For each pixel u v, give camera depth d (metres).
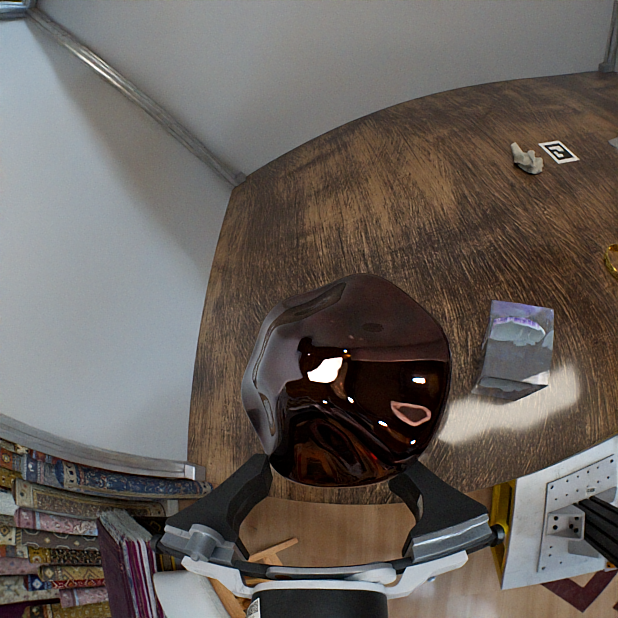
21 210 0.214
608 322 0.124
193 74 0.446
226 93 0.519
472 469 0.182
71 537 0.535
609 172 0.132
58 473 0.543
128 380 0.364
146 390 0.389
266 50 0.409
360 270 0.379
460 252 0.296
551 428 0.142
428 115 0.446
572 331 0.163
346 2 0.266
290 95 0.540
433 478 0.105
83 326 0.314
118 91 0.401
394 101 0.529
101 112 0.361
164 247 0.511
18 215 0.209
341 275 0.394
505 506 0.409
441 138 0.394
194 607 0.299
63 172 0.292
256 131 0.642
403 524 0.678
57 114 0.248
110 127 0.392
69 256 0.308
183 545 0.074
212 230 0.666
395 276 0.341
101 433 0.283
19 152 0.187
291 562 0.783
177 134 0.593
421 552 0.060
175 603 0.315
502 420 0.187
